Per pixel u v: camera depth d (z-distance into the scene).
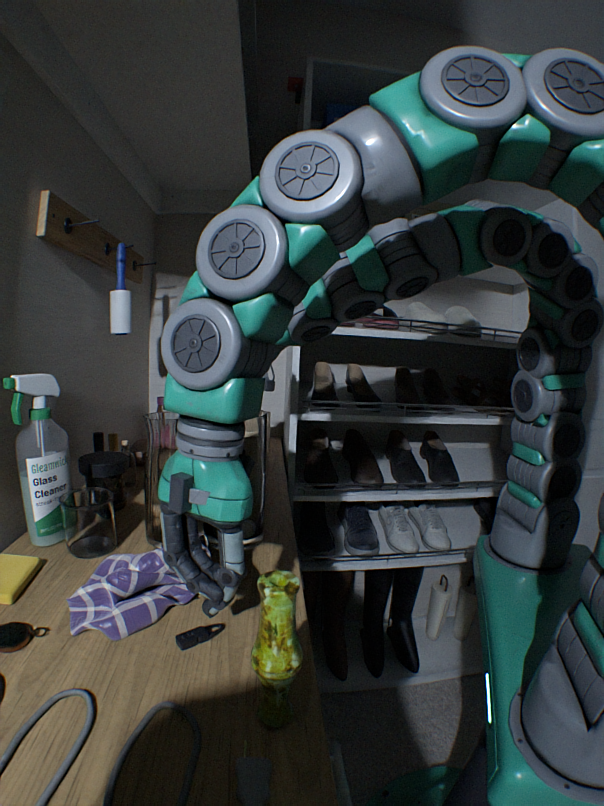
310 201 0.243
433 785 0.768
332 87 0.967
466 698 1.133
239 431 0.314
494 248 0.431
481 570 0.631
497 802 0.239
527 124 0.199
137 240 1.052
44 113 0.477
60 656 0.301
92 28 0.416
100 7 0.374
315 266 0.288
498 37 1.140
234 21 0.445
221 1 0.399
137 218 1.026
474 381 1.171
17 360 0.533
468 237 0.427
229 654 0.344
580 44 1.024
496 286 1.337
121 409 1.032
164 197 1.174
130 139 0.814
